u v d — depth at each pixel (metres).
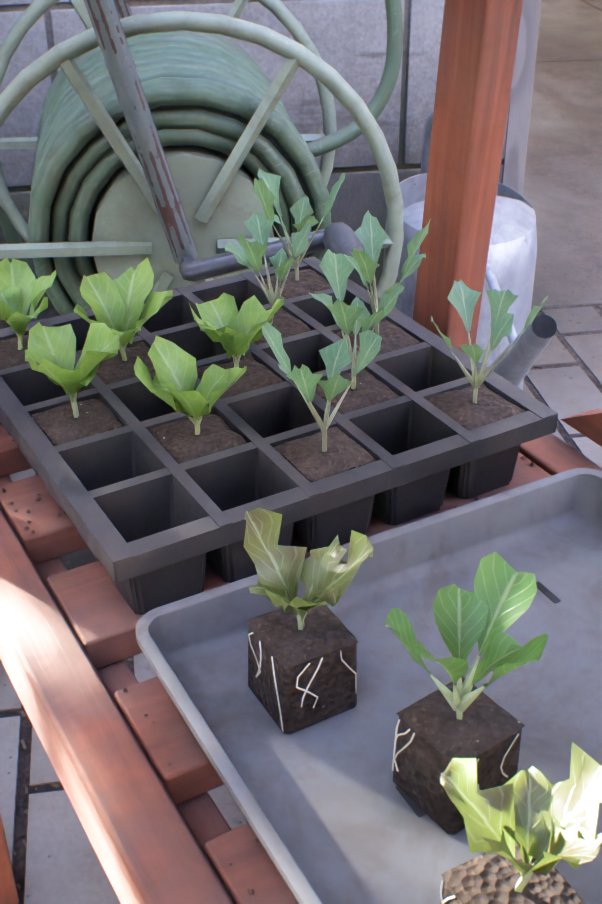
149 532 0.593
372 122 0.997
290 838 0.446
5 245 1.008
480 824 0.367
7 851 0.858
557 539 0.614
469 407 0.641
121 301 0.688
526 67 1.649
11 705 1.095
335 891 0.425
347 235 0.950
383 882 0.428
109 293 0.685
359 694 0.514
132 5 1.521
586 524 0.625
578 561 0.598
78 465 0.613
